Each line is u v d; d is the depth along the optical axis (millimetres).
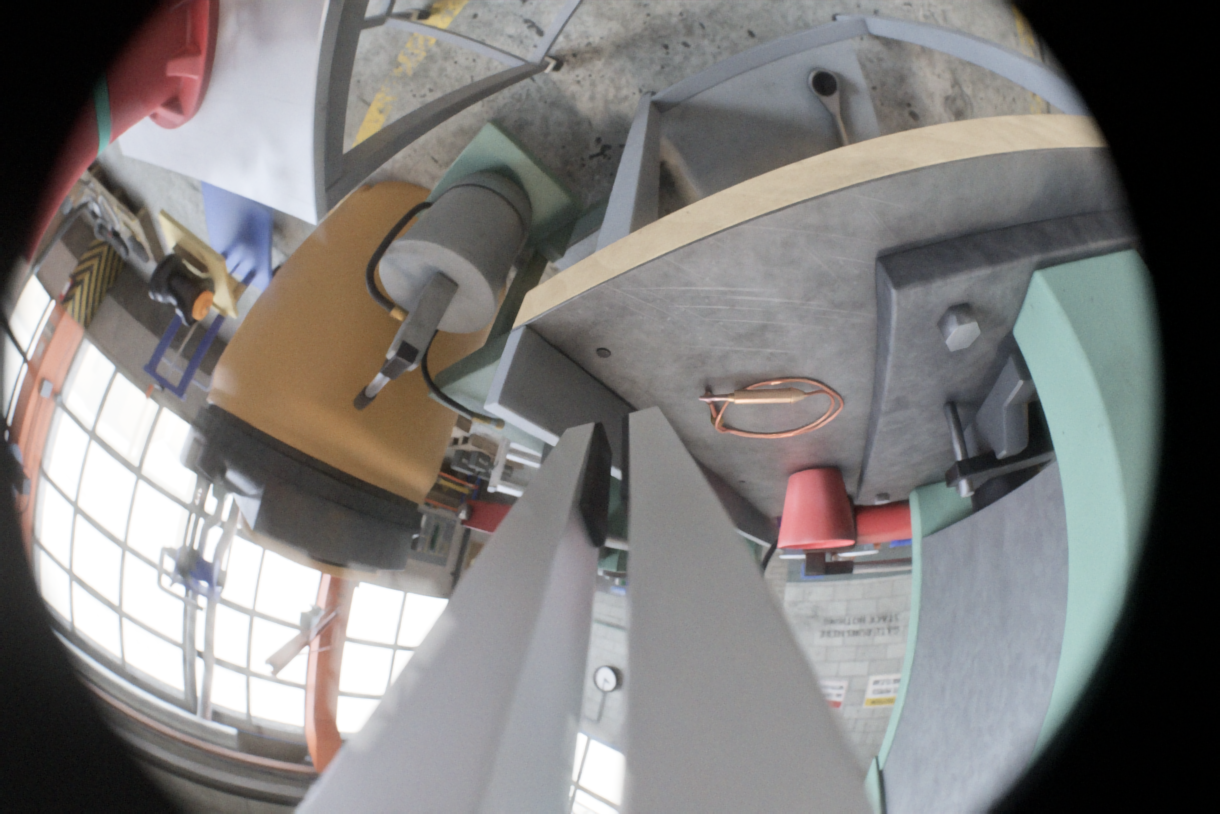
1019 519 61
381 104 646
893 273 95
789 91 399
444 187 563
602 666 4114
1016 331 63
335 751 1724
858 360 167
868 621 2262
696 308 169
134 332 1452
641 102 551
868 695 1701
